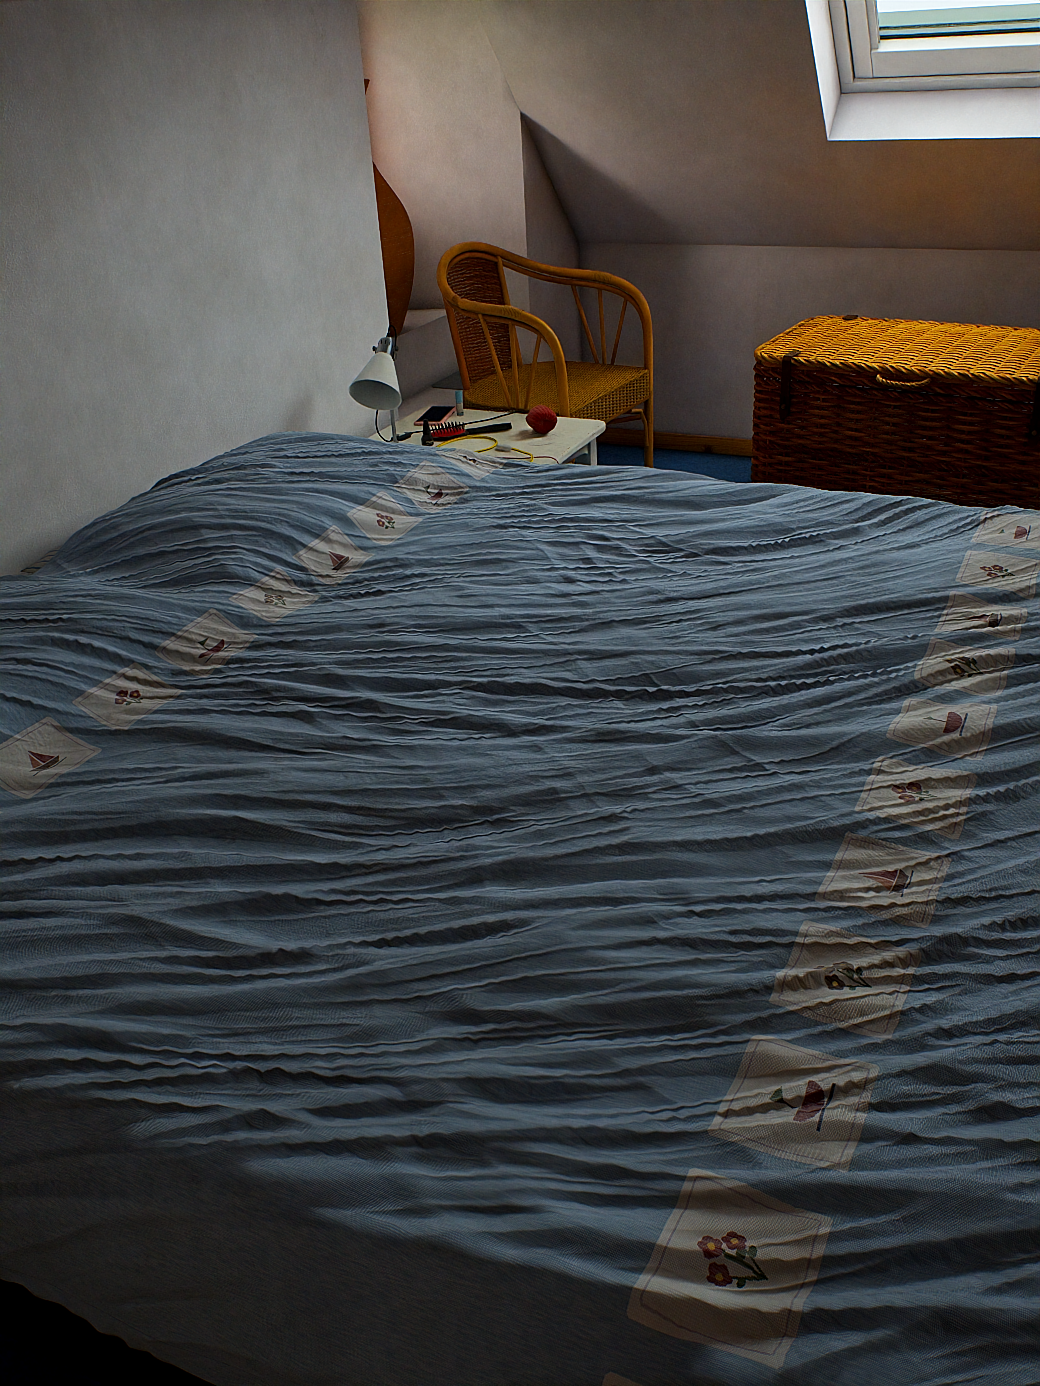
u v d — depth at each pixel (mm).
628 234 4094
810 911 1299
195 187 2528
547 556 2195
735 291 4053
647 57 3353
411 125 3729
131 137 2353
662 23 3230
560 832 1448
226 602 1982
